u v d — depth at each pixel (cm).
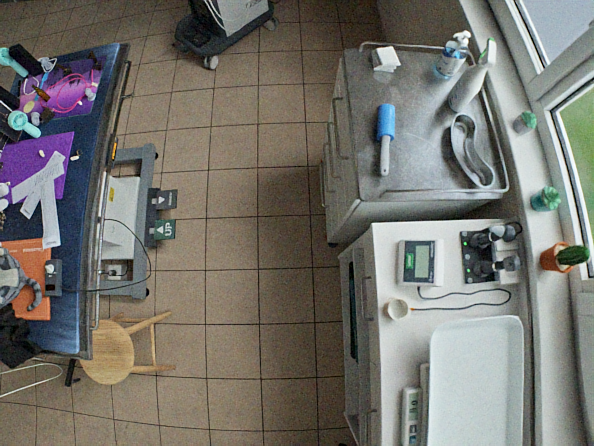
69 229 99.2
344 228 126.1
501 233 70.2
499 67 89.0
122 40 210.2
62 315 92.6
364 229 129.6
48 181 102.7
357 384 147.3
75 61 115.9
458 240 88.3
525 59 81.5
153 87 198.7
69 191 102.3
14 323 86.4
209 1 158.9
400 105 91.9
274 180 183.2
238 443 150.8
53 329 91.4
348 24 210.9
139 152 176.0
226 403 155.9
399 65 95.4
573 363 68.2
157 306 167.3
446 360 75.8
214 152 187.3
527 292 80.2
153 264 172.4
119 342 120.3
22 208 100.9
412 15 149.6
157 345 162.4
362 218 109.9
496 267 74.1
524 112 79.0
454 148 84.2
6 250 84.5
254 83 198.3
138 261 161.7
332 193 135.9
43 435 147.7
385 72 94.6
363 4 216.4
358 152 88.2
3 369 155.9
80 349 92.6
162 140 189.4
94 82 112.7
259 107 194.1
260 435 152.0
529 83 82.0
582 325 65.3
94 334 120.8
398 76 94.4
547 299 72.4
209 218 178.4
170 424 152.5
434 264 79.2
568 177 75.1
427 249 81.0
